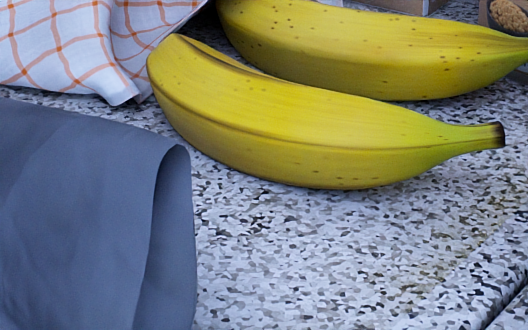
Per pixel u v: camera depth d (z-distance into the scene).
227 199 0.468
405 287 0.418
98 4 0.556
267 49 0.560
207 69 0.495
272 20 0.561
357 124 0.457
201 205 0.464
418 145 0.455
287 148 0.461
